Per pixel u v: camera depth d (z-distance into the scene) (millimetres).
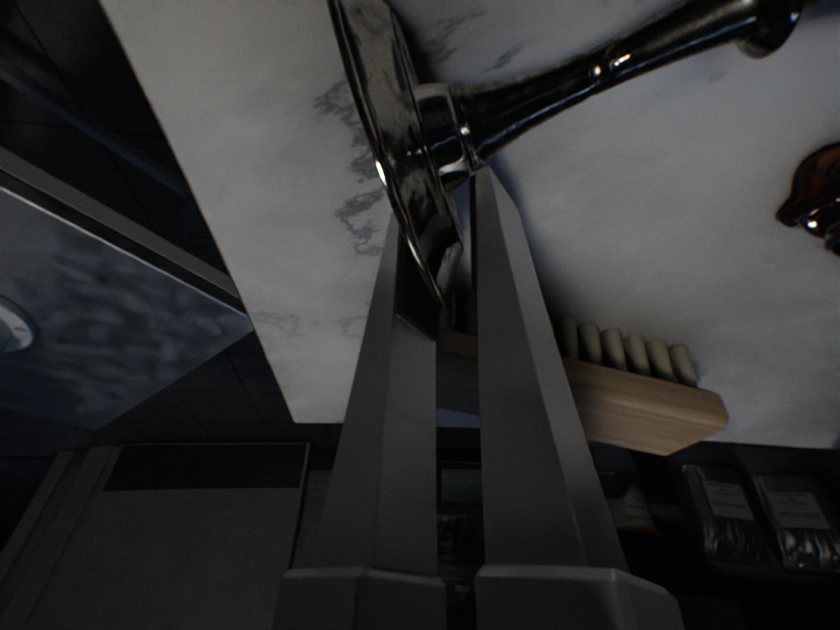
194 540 2324
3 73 898
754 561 1967
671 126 156
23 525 2499
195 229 1412
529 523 75
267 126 159
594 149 162
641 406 214
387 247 124
